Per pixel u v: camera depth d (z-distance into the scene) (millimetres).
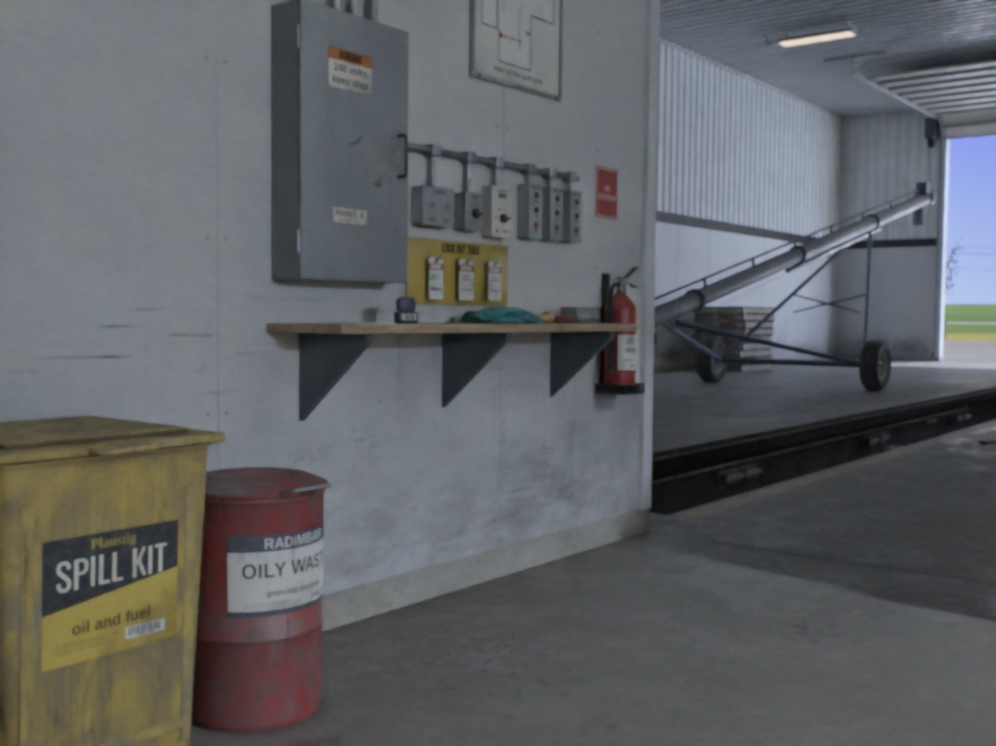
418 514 3452
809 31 17326
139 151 2591
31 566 1880
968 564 4041
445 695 2596
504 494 3813
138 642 2071
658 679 2725
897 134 23916
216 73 2761
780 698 2597
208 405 2782
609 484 4376
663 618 3277
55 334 2439
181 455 2113
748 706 2541
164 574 2105
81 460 1942
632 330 3888
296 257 2863
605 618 3271
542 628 3160
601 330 3720
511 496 3847
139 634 2071
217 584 2331
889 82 19584
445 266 3488
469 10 3544
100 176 2511
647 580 3748
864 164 24413
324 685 2657
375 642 3010
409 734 2352
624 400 4443
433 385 3484
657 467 7217
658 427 8953
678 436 8290
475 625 3184
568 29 4008
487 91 3642
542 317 3529
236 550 2319
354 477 3215
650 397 4566
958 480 6155
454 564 3578
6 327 2347
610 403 4356
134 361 2604
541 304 3944
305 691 2425
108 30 2512
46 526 1899
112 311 2551
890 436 11082
